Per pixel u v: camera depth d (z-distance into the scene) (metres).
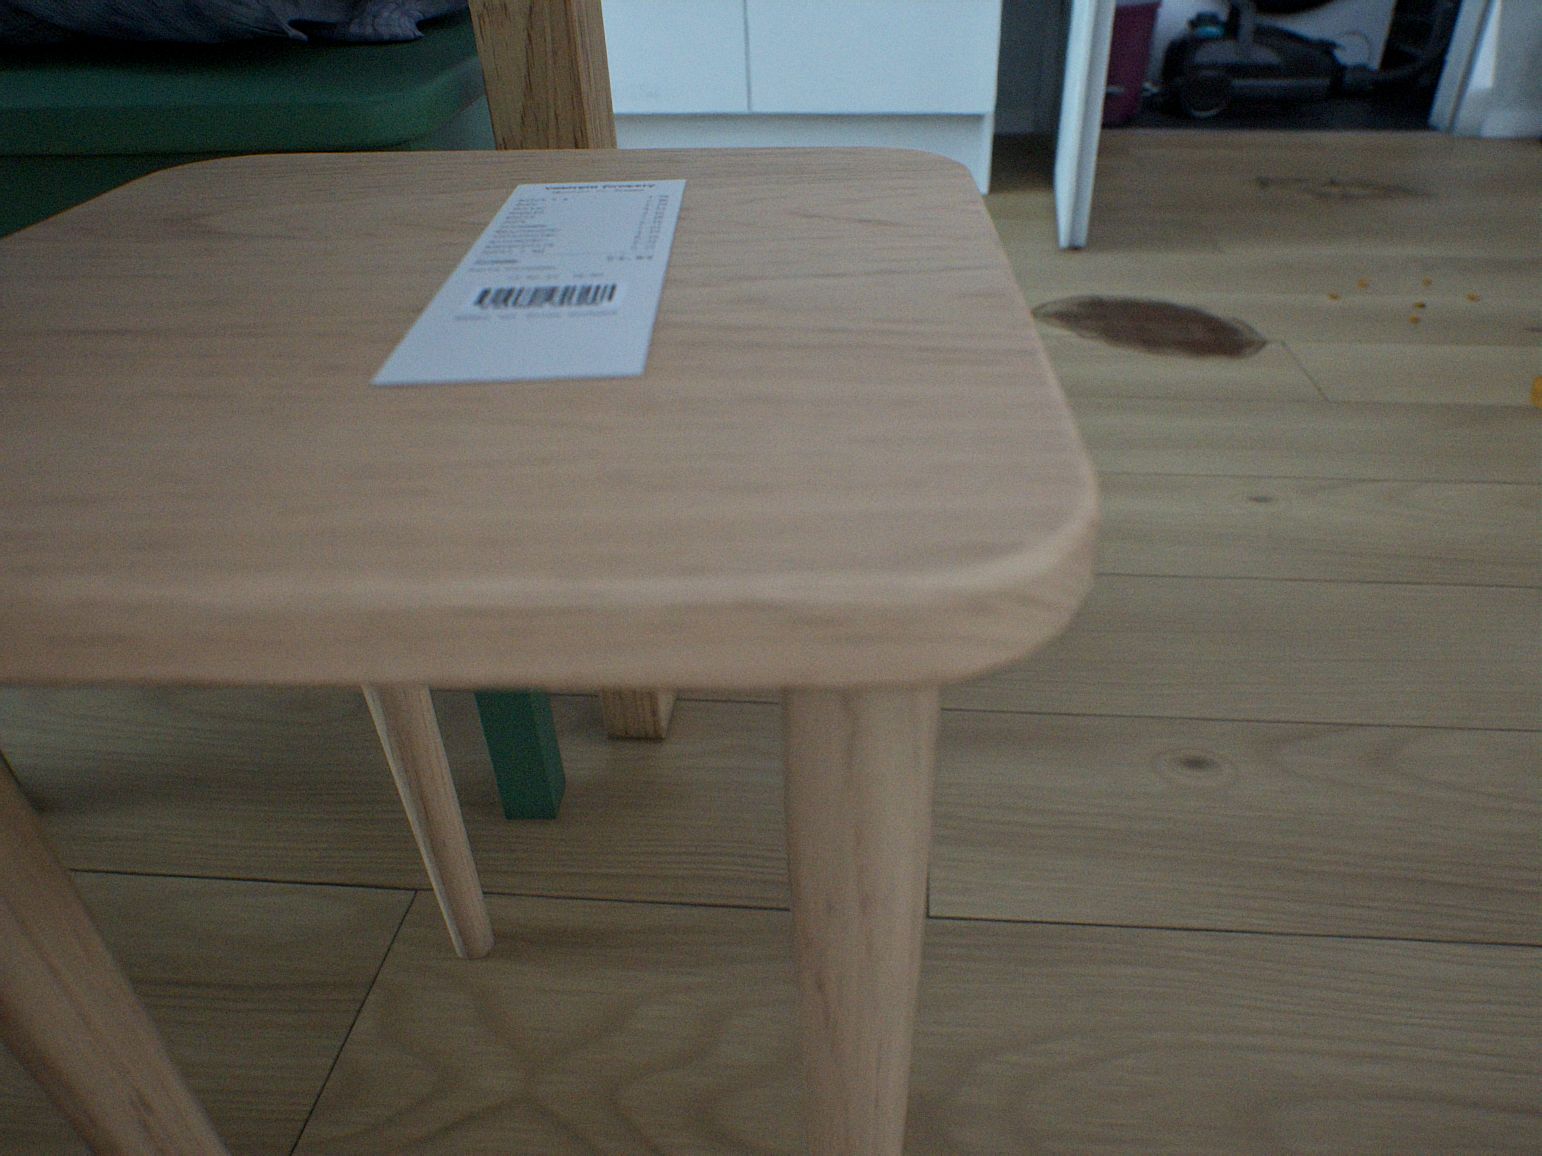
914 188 0.360
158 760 0.773
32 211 0.513
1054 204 1.990
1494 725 0.785
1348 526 1.021
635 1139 0.538
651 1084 0.562
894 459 0.197
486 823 0.718
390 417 0.215
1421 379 1.307
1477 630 0.881
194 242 0.321
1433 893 0.658
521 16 0.517
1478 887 0.661
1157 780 0.743
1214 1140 0.533
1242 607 0.913
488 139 0.642
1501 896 0.655
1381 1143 0.530
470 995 0.608
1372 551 0.984
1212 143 2.411
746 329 0.253
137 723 0.807
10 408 0.222
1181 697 0.816
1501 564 0.963
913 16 1.871
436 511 0.183
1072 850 0.692
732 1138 0.538
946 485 0.188
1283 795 0.729
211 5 0.535
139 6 0.538
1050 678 0.838
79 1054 0.293
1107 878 0.672
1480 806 0.718
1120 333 1.441
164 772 0.762
